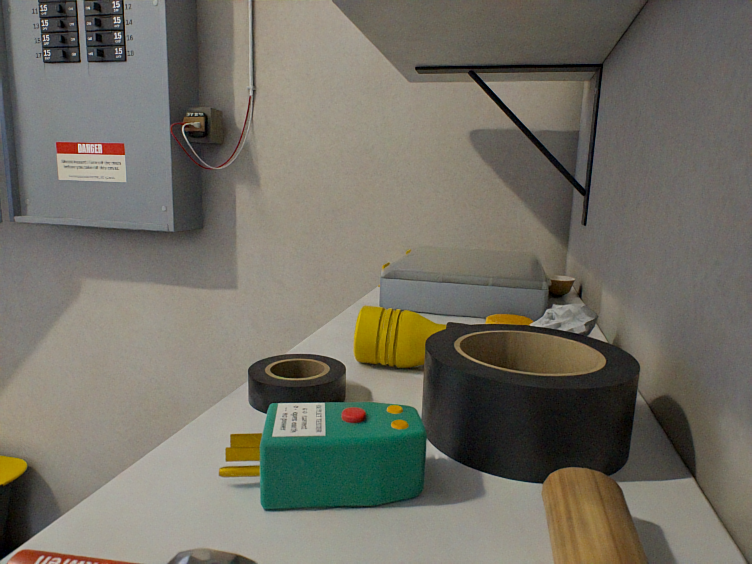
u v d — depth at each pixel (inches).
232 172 40.03
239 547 7.93
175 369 44.28
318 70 37.18
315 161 38.37
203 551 5.72
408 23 20.83
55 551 7.71
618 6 18.11
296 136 38.38
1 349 48.30
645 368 14.53
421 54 25.66
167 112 36.38
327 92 37.30
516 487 9.78
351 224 38.56
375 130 36.98
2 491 45.06
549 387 9.60
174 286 42.92
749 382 8.50
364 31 22.12
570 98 33.75
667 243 13.42
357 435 8.87
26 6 38.25
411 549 8.01
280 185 39.31
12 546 52.33
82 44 37.73
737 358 8.99
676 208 12.92
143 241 42.87
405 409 9.97
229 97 39.05
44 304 46.28
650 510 9.21
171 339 43.86
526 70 27.60
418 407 13.16
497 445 10.03
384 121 36.73
